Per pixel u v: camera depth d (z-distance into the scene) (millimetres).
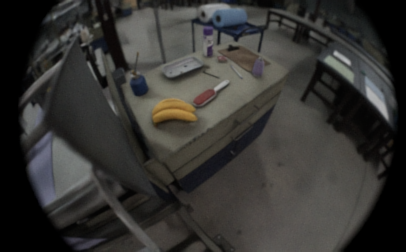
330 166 1276
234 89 723
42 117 73
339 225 789
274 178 1273
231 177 1304
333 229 786
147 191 332
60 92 120
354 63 1614
